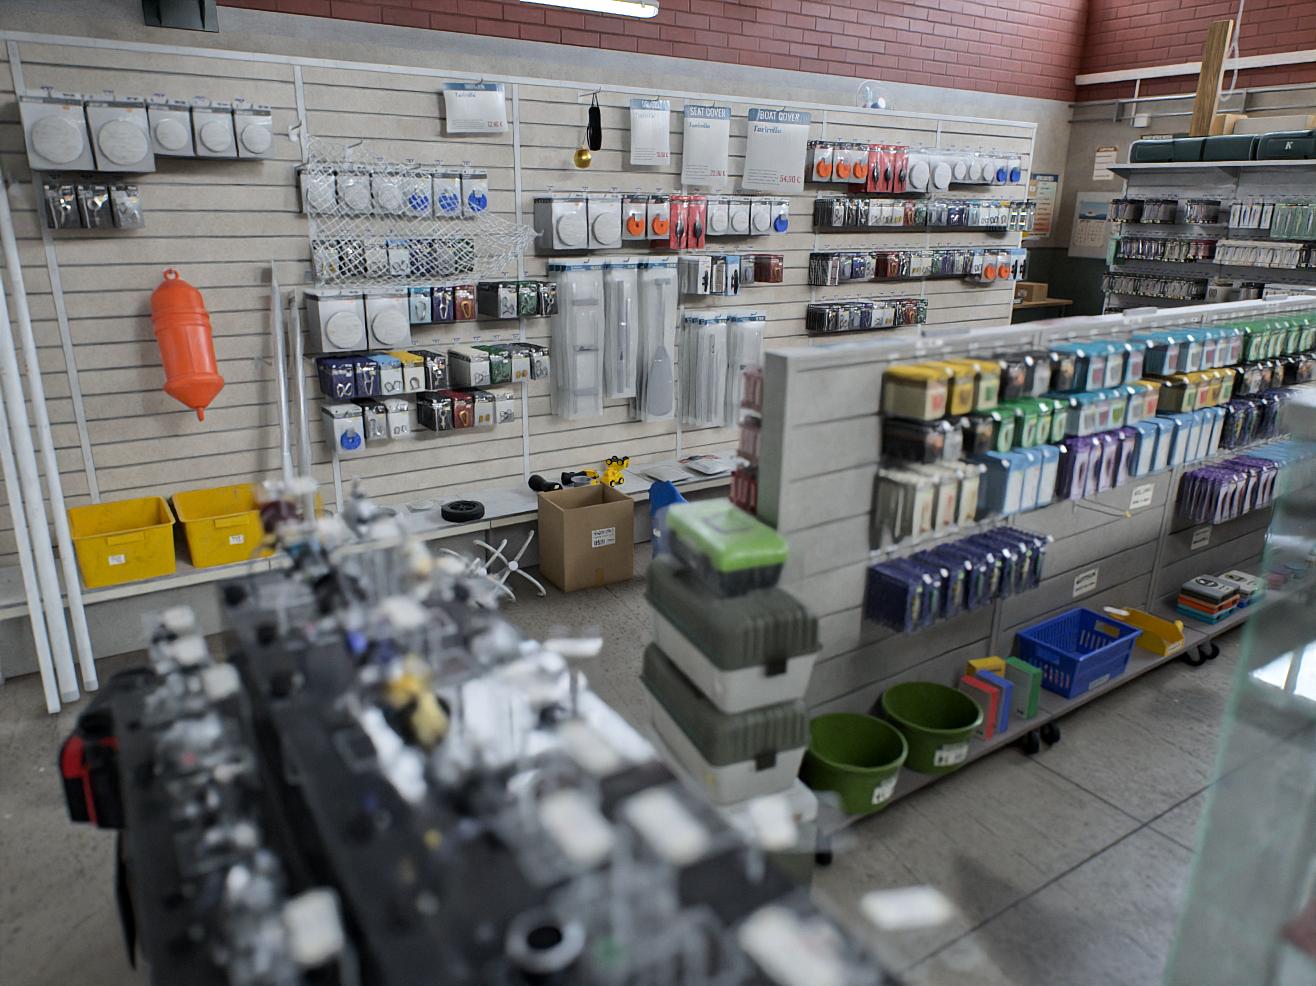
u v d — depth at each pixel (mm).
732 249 5092
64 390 3558
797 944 715
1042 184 9128
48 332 3480
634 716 3192
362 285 4061
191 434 3856
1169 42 8241
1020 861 2518
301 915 964
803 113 4783
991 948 2222
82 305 3516
